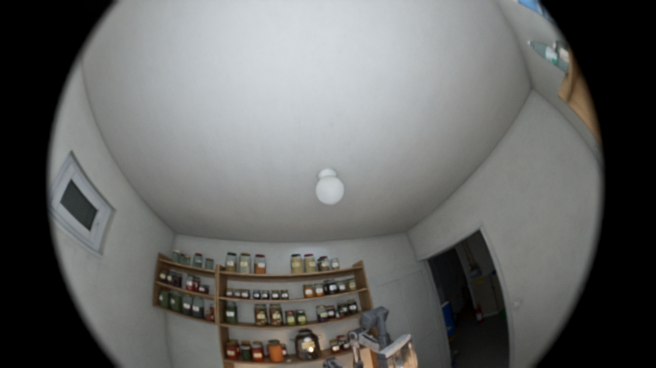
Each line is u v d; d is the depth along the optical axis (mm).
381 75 488
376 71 475
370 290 1378
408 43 379
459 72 445
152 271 700
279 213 1139
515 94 455
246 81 435
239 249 1443
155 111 370
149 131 417
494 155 934
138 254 579
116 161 404
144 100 305
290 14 287
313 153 752
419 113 634
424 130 719
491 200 967
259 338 901
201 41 266
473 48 328
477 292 1829
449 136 768
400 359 484
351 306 1244
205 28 236
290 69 438
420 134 739
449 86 512
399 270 1591
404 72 476
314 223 1353
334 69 460
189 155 601
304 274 1262
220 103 468
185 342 545
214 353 615
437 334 1012
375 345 631
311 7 277
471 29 254
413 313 1228
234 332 860
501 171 864
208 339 697
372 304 1176
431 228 1717
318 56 417
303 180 893
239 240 1487
